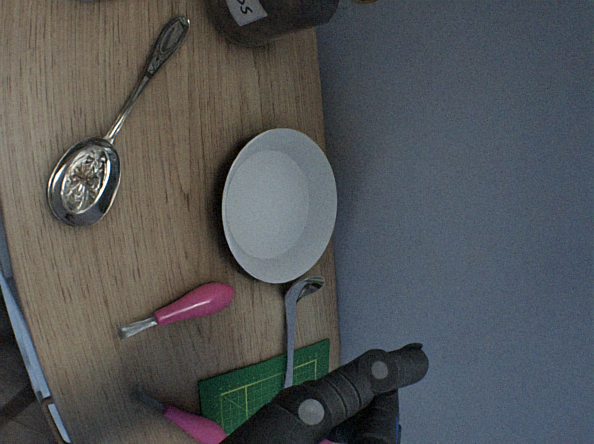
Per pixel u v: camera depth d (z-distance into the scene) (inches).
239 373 15.54
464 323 15.82
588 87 10.71
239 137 14.86
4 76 8.87
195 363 14.26
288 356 16.99
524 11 11.53
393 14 15.13
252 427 6.51
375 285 18.70
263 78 15.35
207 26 13.36
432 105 15.00
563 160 11.93
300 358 17.87
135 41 11.61
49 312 10.48
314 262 16.60
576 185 11.76
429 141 15.44
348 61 17.18
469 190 14.69
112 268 11.91
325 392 7.27
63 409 10.72
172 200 13.23
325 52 17.91
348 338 20.52
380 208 17.70
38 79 9.63
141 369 12.74
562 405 13.03
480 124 13.83
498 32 12.44
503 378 14.86
